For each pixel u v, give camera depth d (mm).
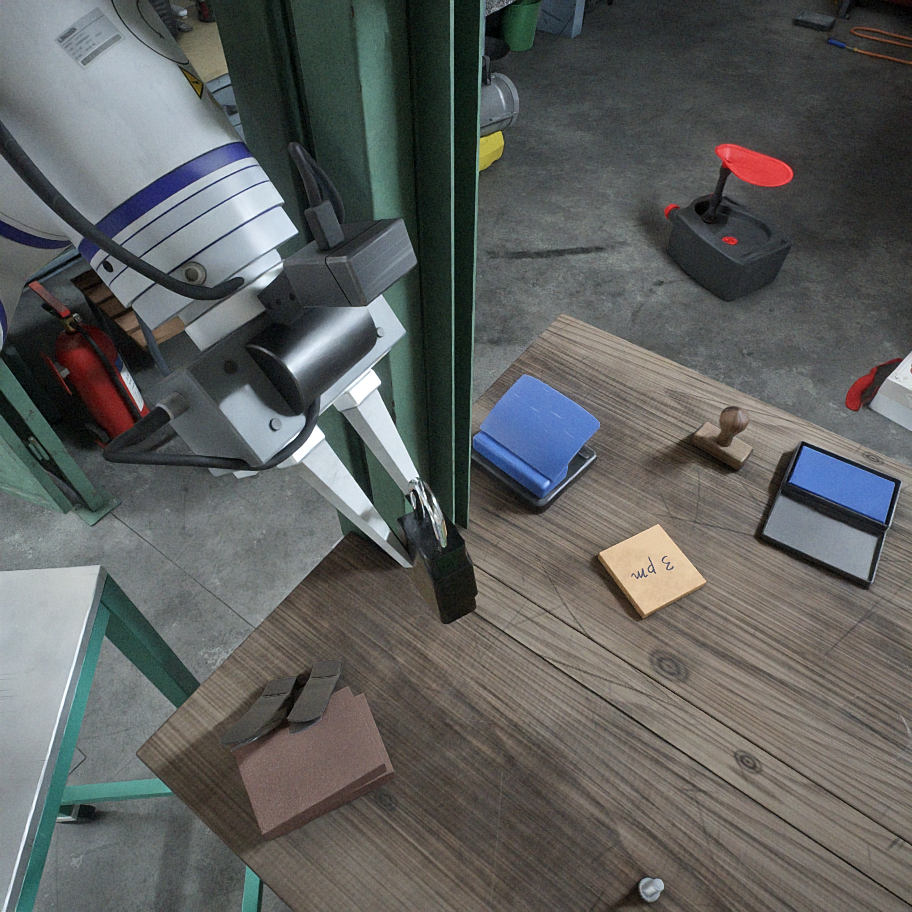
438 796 557
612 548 692
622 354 887
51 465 1905
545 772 568
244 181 325
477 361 2283
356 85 324
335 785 516
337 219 322
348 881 520
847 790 559
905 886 517
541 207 2870
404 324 459
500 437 741
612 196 2924
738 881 519
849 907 509
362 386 404
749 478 760
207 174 311
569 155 3143
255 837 538
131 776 1471
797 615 657
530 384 753
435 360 507
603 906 509
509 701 605
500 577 683
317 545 1834
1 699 591
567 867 525
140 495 1938
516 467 723
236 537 1850
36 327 2392
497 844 535
